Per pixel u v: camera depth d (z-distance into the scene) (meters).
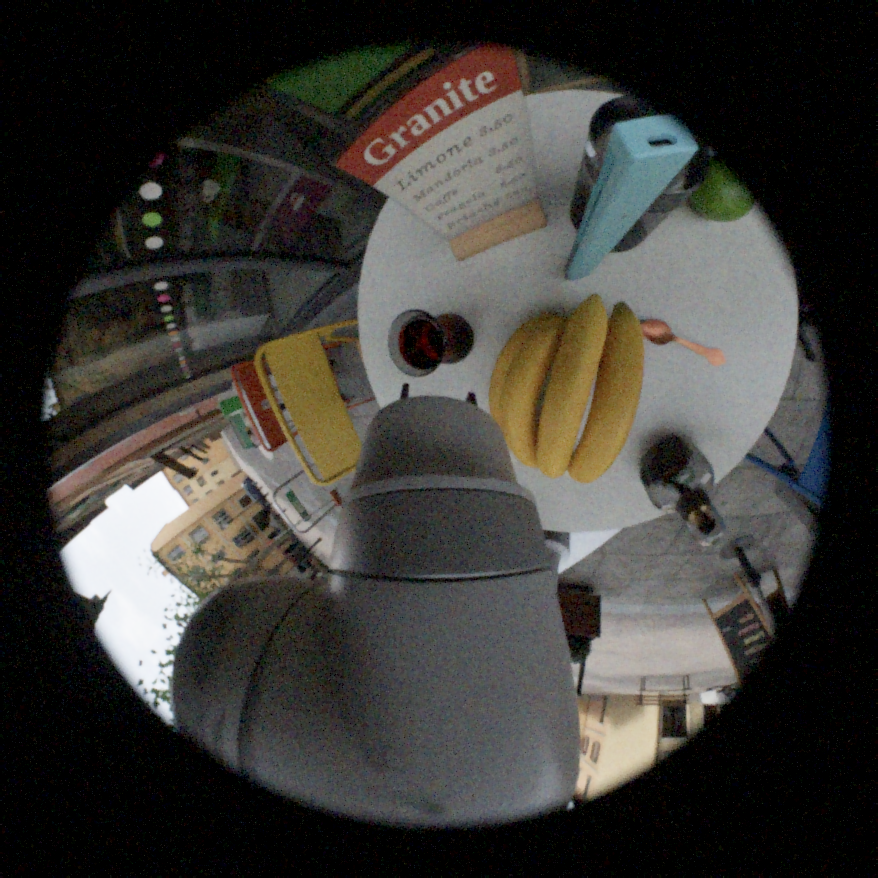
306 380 0.453
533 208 0.109
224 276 1.049
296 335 0.412
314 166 0.265
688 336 0.100
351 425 0.549
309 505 4.415
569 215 0.106
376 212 0.724
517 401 0.155
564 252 0.128
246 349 1.727
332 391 0.502
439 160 0.059
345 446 0.543
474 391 0.246
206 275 0.922
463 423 0.079
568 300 0.149
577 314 0.110
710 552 0.592
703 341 0.092
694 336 0.096
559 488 0.249
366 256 0.214
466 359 0.231
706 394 0.107
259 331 1.719
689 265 0.071
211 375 1.223
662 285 0.095
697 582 0.691
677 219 0.055
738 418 0.088
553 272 0.143
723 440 0.106
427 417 0.078
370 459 0.071
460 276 0.184
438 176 0.071
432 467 0.062
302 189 0.414
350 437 0.551
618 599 1.189
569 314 0.156
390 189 0.074
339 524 0.052
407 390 0.112
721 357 0.084
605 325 0.101
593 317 0.102
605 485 0.212
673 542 0.749
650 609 1.041
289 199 0.455
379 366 0.297
